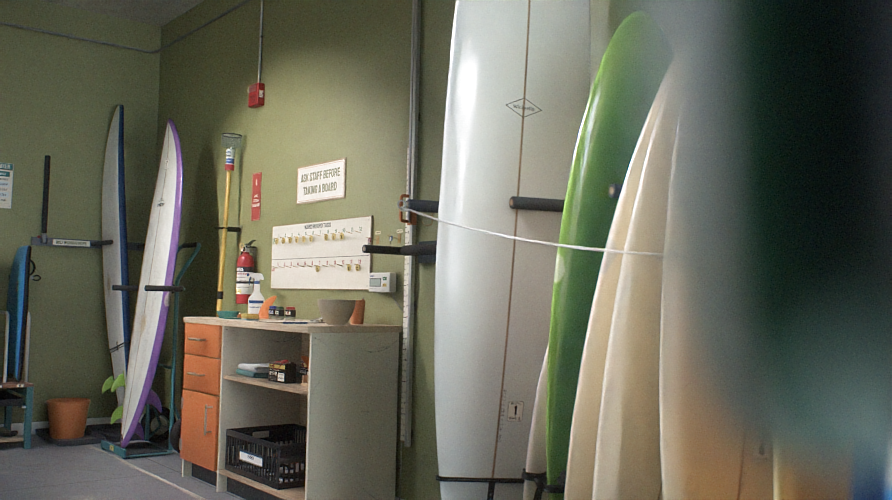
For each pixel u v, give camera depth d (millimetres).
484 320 3051
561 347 2666
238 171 5667
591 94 2699
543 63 3137
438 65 4056
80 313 6444
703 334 107
